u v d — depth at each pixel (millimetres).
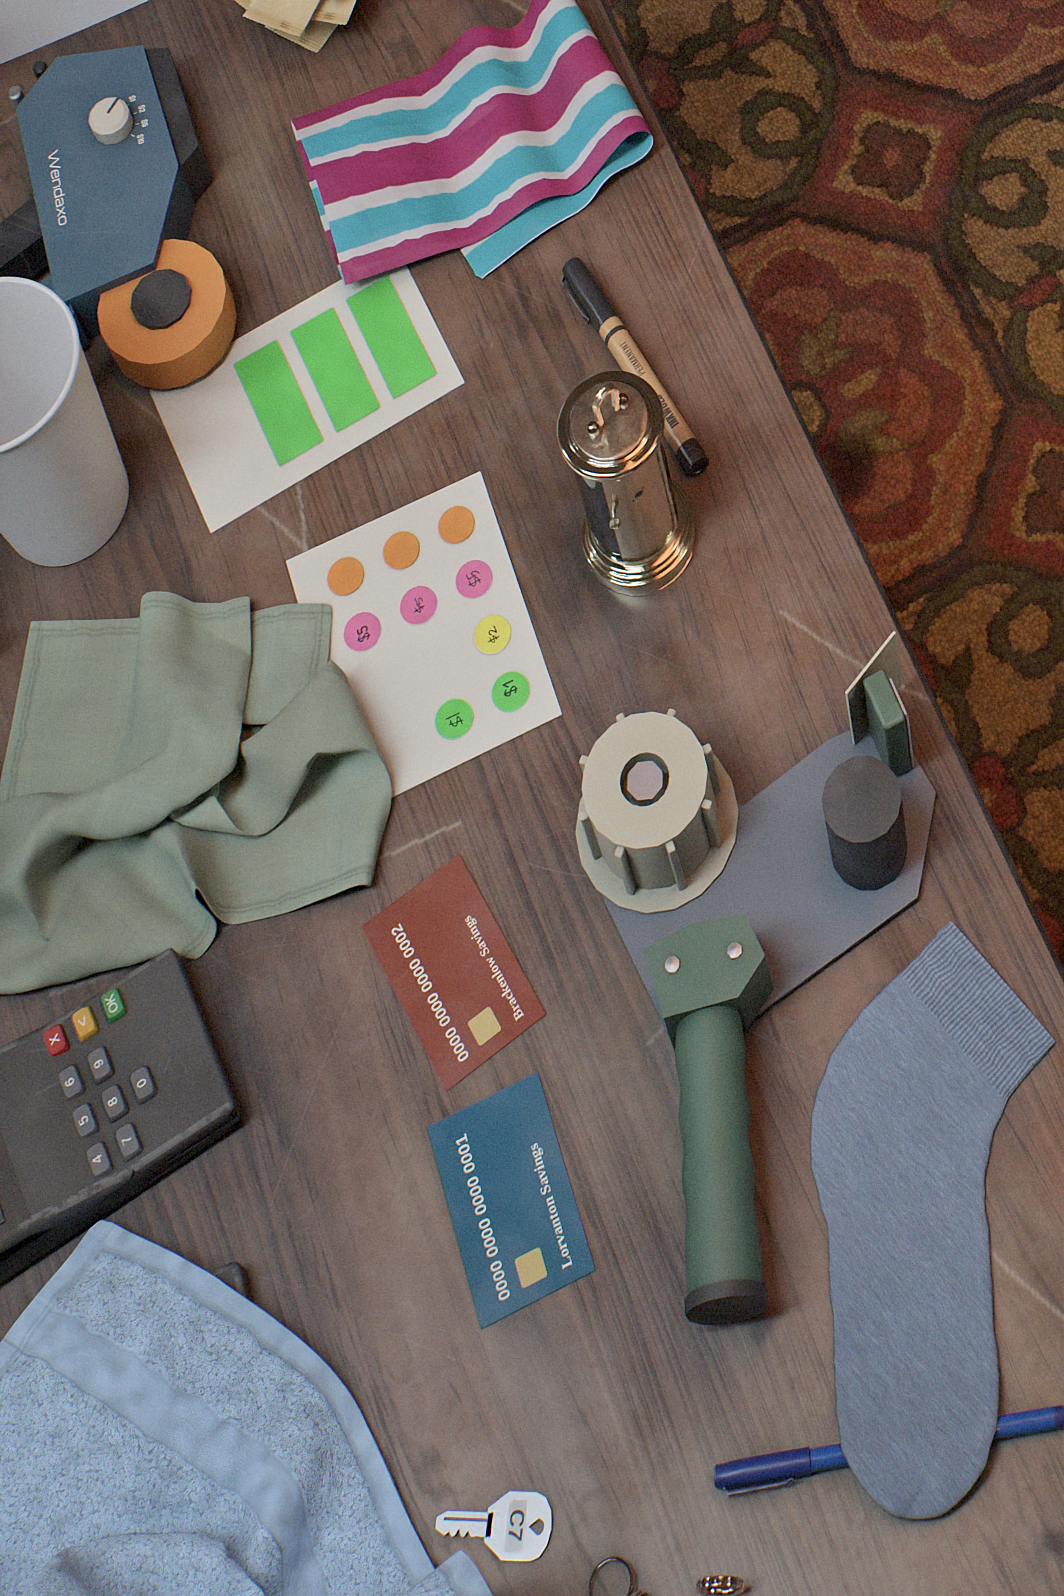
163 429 1392
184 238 1444
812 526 1361
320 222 1454
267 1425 1133
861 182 2367
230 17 1522
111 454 1338
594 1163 1206
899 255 2330
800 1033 1234
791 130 2395
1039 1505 1135
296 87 1498
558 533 1361
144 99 1452
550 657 1327
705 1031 1192
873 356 2280
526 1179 1202
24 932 1258
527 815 1287
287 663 1319
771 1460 1135
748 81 2422
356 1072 1228
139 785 1257
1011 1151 1207
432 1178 1204
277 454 1383
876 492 2217
